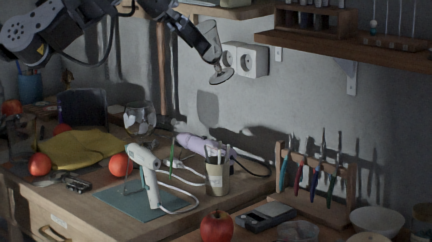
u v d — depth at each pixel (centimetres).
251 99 170.3
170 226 141.9
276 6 142.0
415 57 116.8
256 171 166.6
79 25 124.5
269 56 162.7
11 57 125.3
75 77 232.4
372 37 126.2
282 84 161.4
